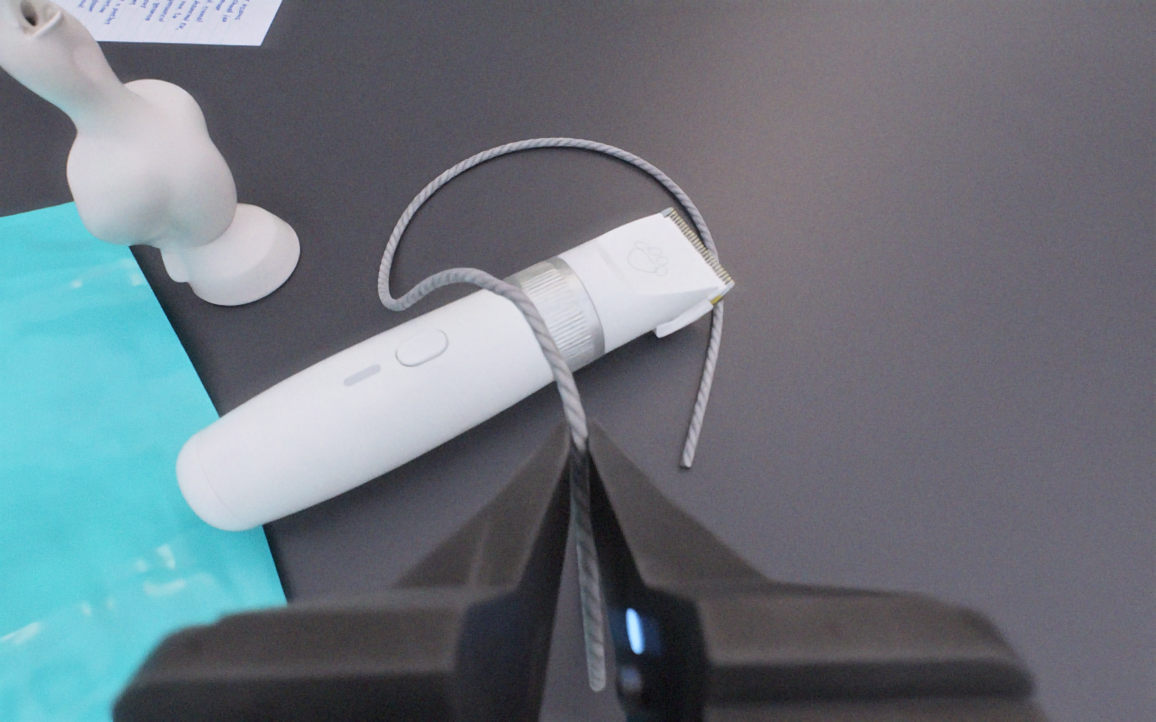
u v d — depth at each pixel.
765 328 0.209
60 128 0.257
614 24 0.288
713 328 0.205
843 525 0.177
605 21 0.289
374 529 0.178
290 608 0.050
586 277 0.174
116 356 0.188
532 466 0.101
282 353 0.205
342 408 0.153
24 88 0.270
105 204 0.159
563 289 0.172
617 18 0.290
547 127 0.256
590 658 0.118
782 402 0.196
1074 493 0.181
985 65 0.272
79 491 0.168
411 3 0.297
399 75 0.272
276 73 0.273
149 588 0.150
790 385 0.198
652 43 0.281
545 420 0.193
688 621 0.053
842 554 0.173
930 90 0.265
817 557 0.173
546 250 0.225
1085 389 0.197
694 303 0.193
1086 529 0.176
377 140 0.253
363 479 0.165
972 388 0.198
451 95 0.265
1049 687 0.157
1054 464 0.185
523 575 0.073
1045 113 0.257
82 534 0.157
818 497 0.181
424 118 0.259
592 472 0.108
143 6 0.296
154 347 0.194
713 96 0.264
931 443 0.189
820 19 0.289
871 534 0.176
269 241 0.211
